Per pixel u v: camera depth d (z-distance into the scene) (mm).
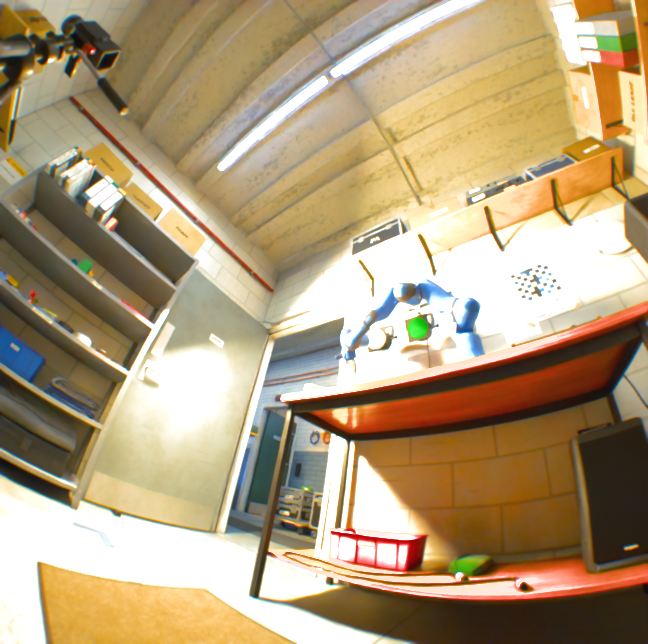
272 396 5220
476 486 964
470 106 1786
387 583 549
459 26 1333
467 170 2255
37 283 1347
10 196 1216
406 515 1069
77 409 1136
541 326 1186
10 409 814
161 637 288
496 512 834
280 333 2956
